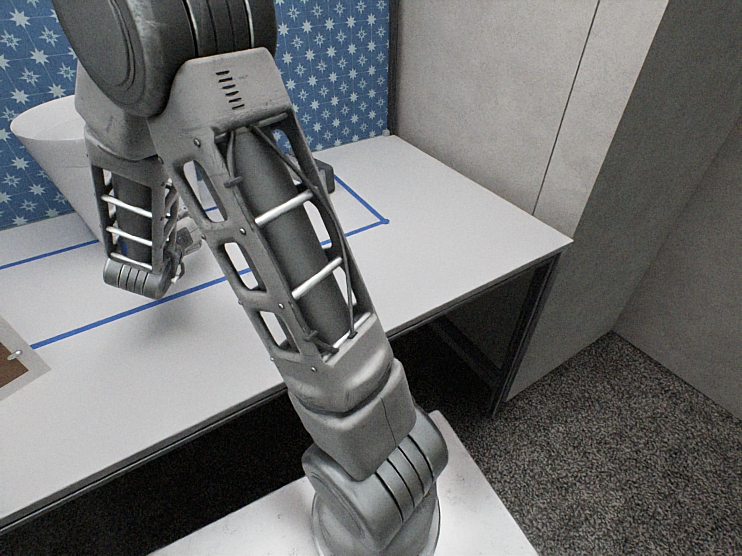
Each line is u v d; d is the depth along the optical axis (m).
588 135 0.806
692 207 1.247
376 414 0.365
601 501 1.168
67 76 0.824
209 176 0.268
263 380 0.601
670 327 1.445
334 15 1.033
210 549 0.564
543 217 0.975
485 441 1.309
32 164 0.877
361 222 0.927
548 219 0.965
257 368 0.618
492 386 1.443
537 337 1.198
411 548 0.468
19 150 0.851
